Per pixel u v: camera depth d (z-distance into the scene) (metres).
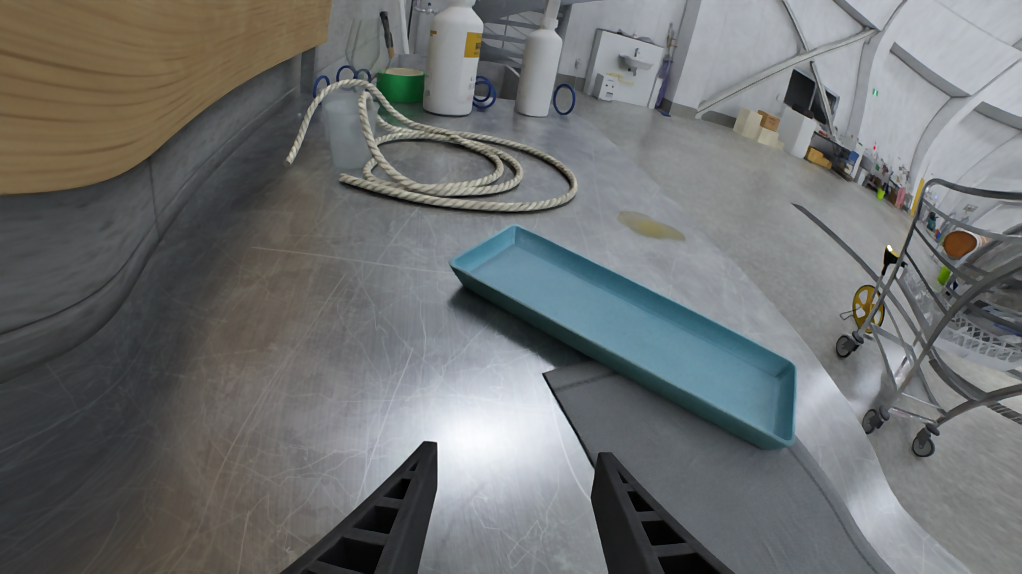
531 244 0.347
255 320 0.231
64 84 0.132
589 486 0.194
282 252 0.291
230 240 0.289
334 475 0.170
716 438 0.228
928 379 1.866
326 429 0.188
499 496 0.181
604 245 0.397
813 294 2.360
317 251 0.302
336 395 0.205
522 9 3.325
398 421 0.202
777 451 0.225
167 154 0.281
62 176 0.130
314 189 0.381
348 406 0.202
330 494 0.161
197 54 0.208
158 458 0.130
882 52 6.075
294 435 0.180
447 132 0.542
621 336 0.282
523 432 0.213
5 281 0.158
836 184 6.416
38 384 0.141
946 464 1.253
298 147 0.425
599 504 0.097
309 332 0.236
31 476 0.115
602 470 0.099
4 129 0.120
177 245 0.267
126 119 0.154
